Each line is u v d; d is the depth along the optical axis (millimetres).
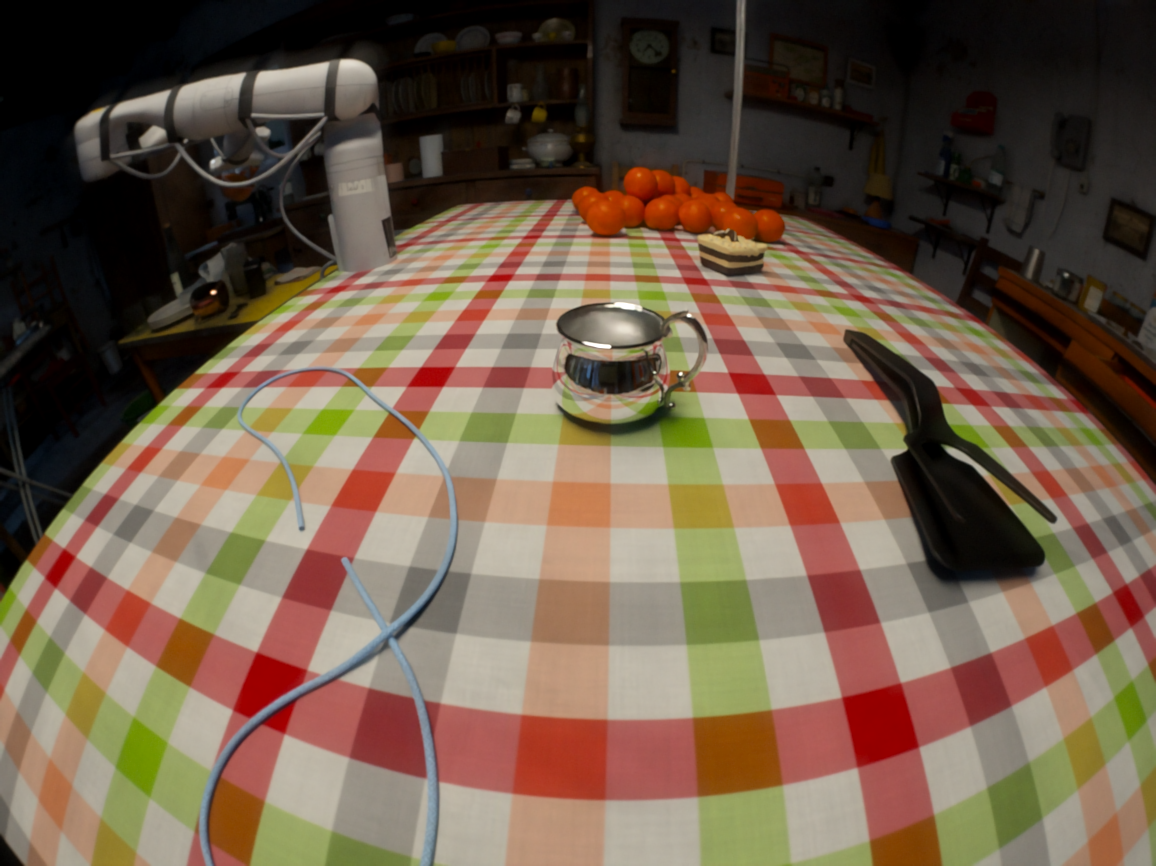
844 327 396
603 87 1850
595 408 238
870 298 489
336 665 129
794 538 185
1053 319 730
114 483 190
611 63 1761
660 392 245
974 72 1050
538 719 122
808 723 114
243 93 322
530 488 214
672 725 119
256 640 130
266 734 99
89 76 854
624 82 1740
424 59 1537
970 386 307
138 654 104
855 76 1626
